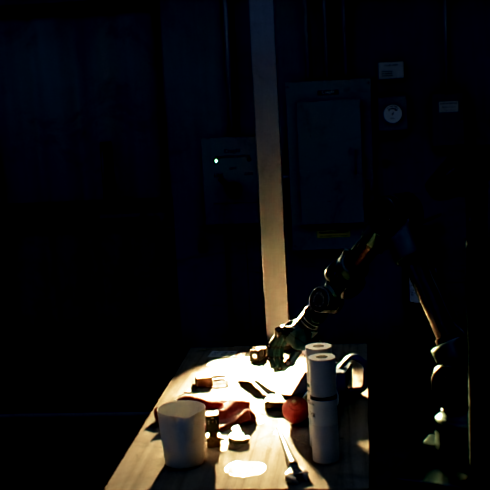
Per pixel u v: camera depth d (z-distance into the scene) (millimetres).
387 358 5095
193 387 3022
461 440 2457
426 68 4830
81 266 5373
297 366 3171
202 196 5057
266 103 3306
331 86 4791
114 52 5170
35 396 5529
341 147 4784
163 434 2391
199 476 2347
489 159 2216
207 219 4958
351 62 4864
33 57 5225
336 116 4761
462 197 4916
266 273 3404
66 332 5446
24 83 5237
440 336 2505
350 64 4866
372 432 5021
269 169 3343
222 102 4966
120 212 5231
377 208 2586
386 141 4910
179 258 5126
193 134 5009
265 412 2764
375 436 4964
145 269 5336
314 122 4778
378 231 2597
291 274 5075
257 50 3280
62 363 5486
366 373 2818
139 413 5505
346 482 2267
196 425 2375
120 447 5006
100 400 5468
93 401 5457
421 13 4789
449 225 4946
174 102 4992
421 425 5080
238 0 4873
